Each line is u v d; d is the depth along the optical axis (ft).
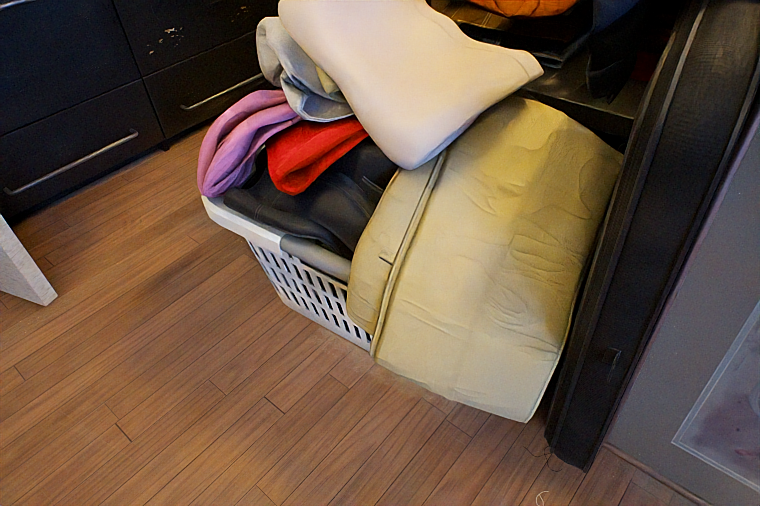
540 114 2.302
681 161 1.334
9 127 4.157
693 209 1.392
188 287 3.899
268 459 2.882
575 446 2.333
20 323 3.738
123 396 3.238
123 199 4.782
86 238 4.400
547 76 3.370
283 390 3.198
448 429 2.945
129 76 4.709
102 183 4.997
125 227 4.477
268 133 2.680
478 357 2.106
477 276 2.224
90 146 4.700
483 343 2.103
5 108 4.084
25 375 3.401
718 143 1.275
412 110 2.206
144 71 4.793
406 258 2.268
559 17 3.399
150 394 3.236
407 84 2.373
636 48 2.026
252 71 5.689
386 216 2.334
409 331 2.209
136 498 2.769
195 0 4.885
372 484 2.746
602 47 1.776
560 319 2.158
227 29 5.256
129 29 4.544
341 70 2.280
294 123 2.692
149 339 3.557
